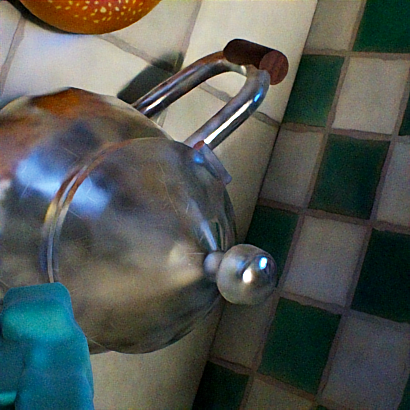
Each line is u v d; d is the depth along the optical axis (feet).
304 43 1.784
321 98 1.704
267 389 1.591
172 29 1.555
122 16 1.352
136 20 1.395
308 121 1.712
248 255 0.960
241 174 1.717
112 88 1.489
